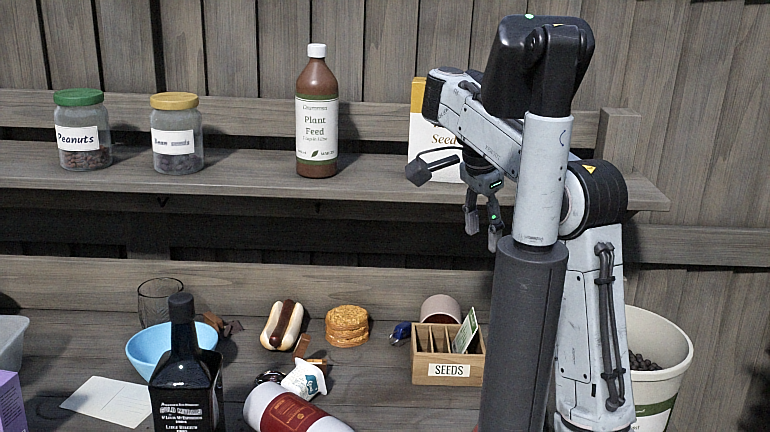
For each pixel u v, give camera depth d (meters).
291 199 1.315
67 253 1.487
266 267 1.368
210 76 1.362
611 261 0.615
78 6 1.306
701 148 1.412
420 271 1.377
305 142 1.194
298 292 1.387
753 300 1.542
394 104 1.325
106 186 1.170
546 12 1.319
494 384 0.544
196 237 1.452
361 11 1.310
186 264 1.365
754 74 1.362
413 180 0.851
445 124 0.764
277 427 1.008
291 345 1.272
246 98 1.322
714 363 1.609
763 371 1.615
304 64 1.346
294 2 1.306
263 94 1.376
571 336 0.636
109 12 1.286
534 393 0.538
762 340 1.587
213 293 1.387
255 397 1.055
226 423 1.101
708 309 1.549
